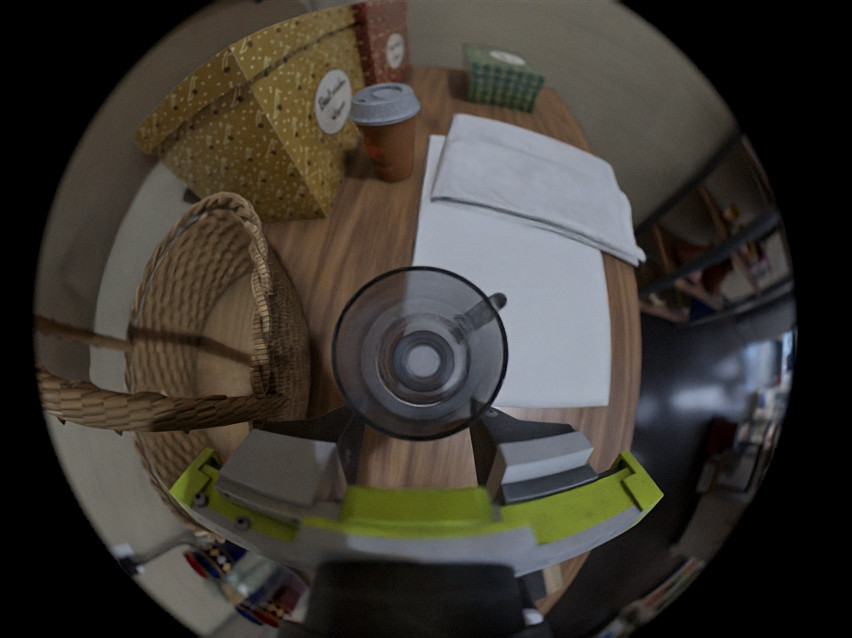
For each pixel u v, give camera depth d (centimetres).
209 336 23.8
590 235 22.9
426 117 31.0
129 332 13.2
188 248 17.7
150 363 16.1
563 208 24.8
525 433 8.1
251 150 14.5
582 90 33.0
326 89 16.7
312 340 23.8
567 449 6.5
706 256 36.2
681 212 52.9
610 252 23.4
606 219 24.4
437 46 32.9
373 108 15.8
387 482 20.4
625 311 22.5
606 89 27.6
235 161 15.3
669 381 97.5
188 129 9.0
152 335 16.6
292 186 20.5
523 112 31.3
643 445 90.9
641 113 27.2
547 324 22.8
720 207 27.5
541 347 22.3
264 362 11.7
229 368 22.8
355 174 28.3
